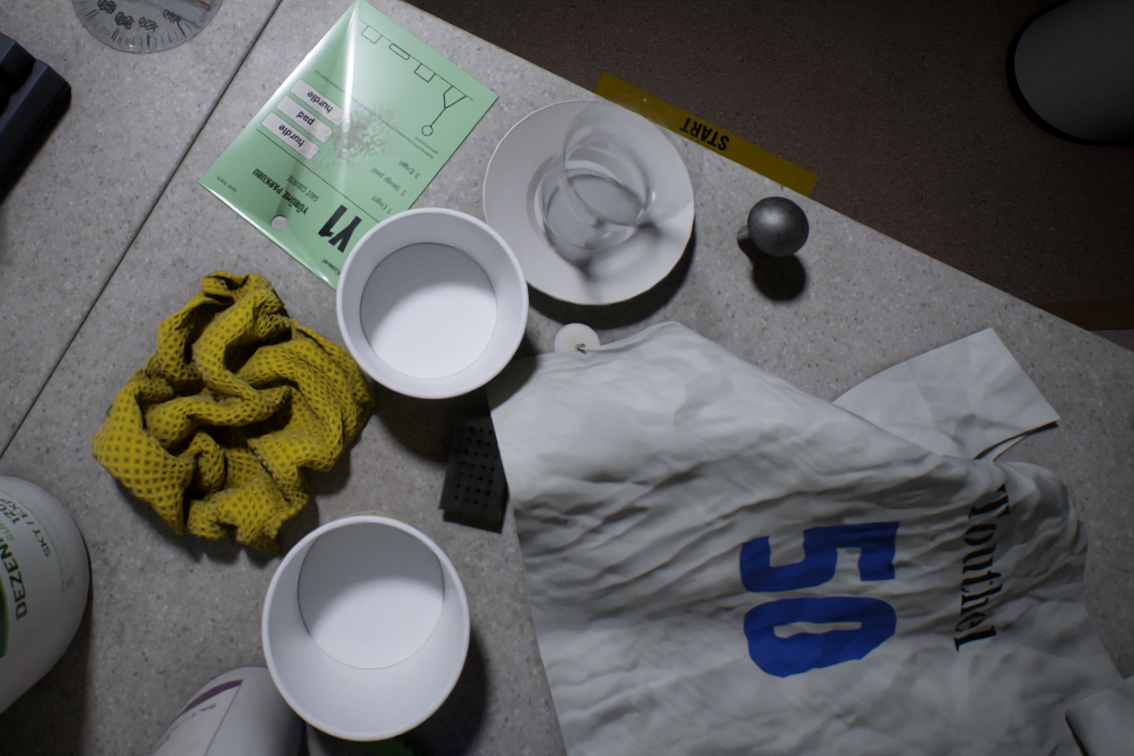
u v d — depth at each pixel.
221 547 0.382
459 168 0.424
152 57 0.439
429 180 0.422
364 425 0.395
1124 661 0.371
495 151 0.404
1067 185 1.295
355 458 0.391
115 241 0.416
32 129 0.423
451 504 0.375
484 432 0.383
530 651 0.371
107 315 0.407
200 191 0.422
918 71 1.341
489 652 0.371
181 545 0.382
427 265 0.406
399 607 0.370
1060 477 0.388
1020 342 0.403
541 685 0.368
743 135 1.316
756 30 1.359
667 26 1.361
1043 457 0.390
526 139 0.410
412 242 0.405
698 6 1.369
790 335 0.404
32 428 0.395
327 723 0.313
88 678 0.369
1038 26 1.303
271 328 0.391
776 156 1.307
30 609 0.316
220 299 0.396
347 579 0.373
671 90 1.334
